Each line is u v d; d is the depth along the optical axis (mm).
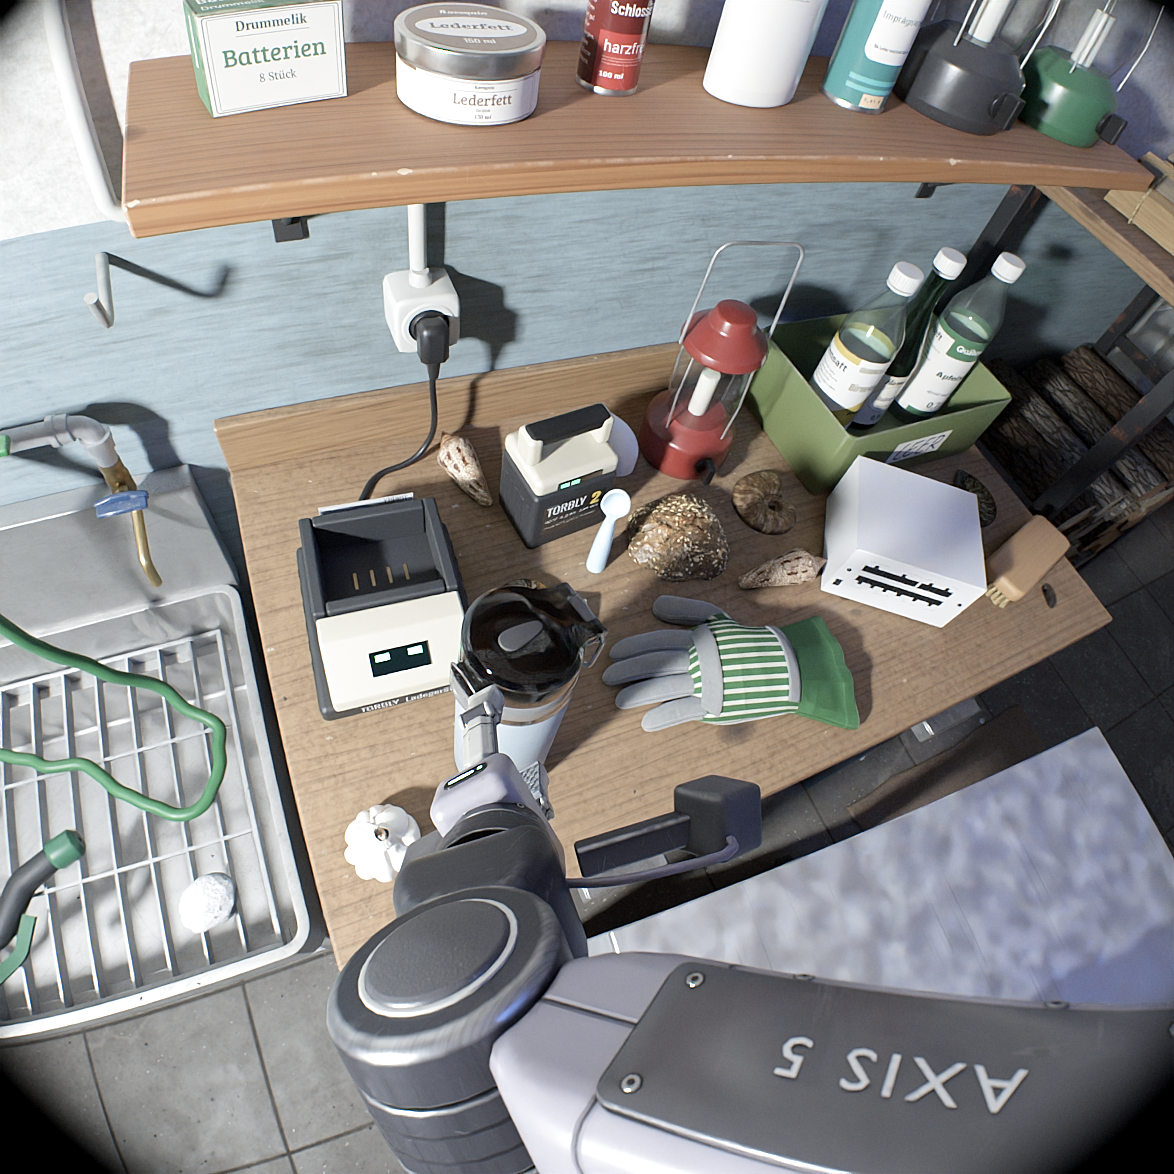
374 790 579
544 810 324
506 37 387
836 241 843
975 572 717
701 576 753
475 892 177
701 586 755
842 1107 93
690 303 835
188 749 969
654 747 644
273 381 682
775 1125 93
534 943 149
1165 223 719
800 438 846
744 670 645
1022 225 963
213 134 360
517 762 498
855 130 511
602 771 623
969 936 563
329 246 589
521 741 456
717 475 852
